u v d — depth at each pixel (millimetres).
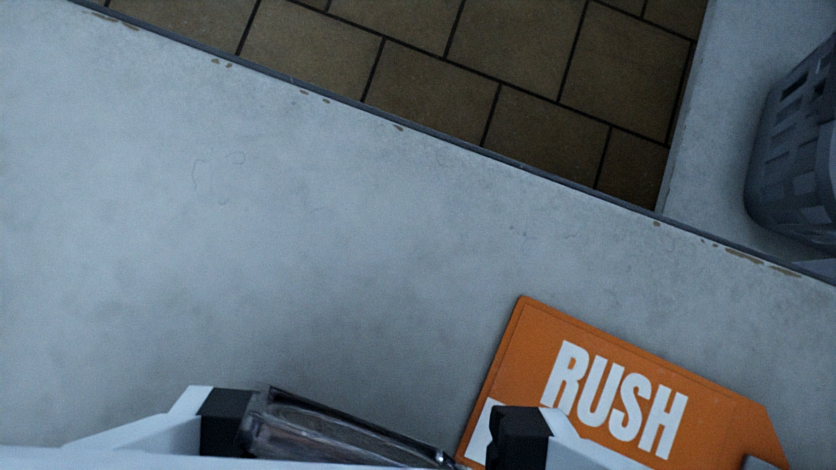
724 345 186
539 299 178
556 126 1124
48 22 165
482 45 1119
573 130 1128
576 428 172
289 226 169
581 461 121
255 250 166
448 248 175
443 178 178
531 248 179
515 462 129
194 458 92
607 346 177
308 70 1059
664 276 185
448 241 176
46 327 155
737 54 972
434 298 173
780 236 945
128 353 158
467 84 1105
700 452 176
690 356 184
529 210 181
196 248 164
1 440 151
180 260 163
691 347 184
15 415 152
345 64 1072
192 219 165
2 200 157
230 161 168
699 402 178
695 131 943
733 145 951
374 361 168
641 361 178
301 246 168
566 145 1122
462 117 1096
